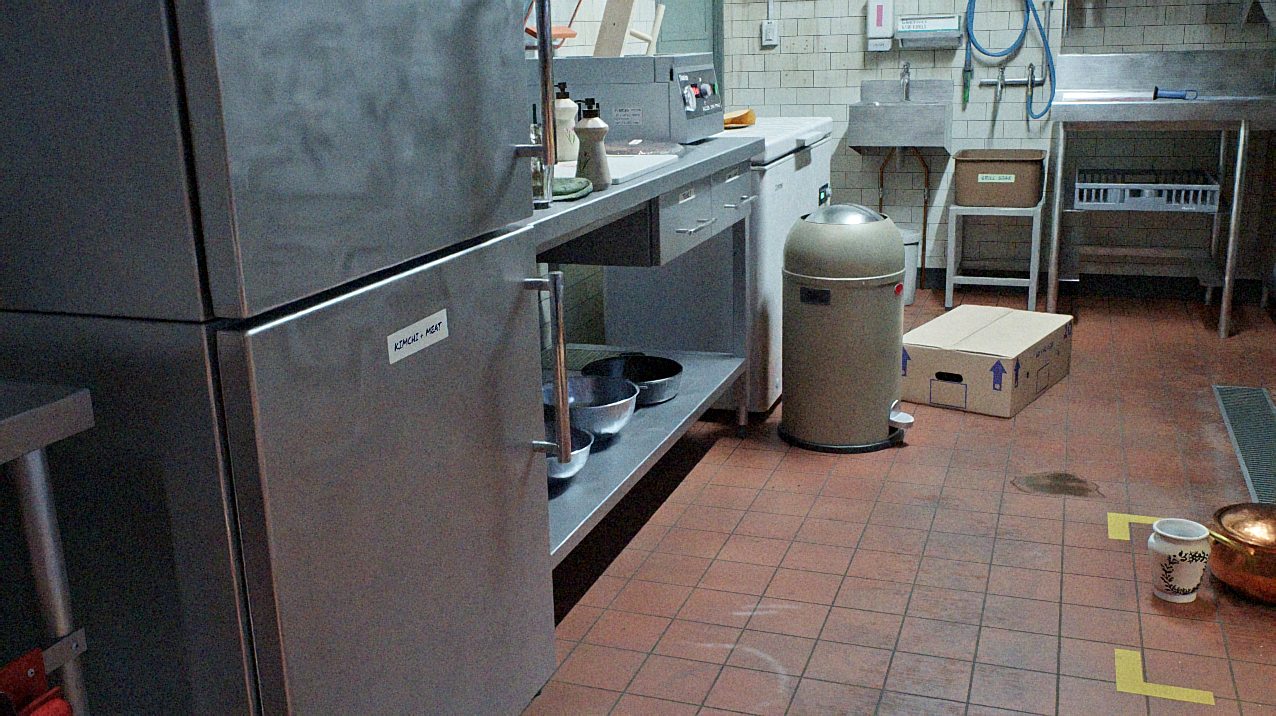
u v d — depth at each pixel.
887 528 2.871
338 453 1.357
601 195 2.232
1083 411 3.684
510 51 1.703
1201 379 3.970
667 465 3.336
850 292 3.272
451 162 1.561
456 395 1.615
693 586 2.602
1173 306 4.985
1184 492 3.032
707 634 2.393
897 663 2.262
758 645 2.344
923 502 3.021
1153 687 2.152
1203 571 2.443
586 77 3.100
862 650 2.313
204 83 1.133
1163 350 4.331
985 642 2.328
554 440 2.654
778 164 3.565
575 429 2.627
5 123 1.228
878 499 3.049
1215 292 5.044
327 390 1.328
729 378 3.302
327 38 1.287
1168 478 3.127
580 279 3.969
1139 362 4.189
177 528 1.290
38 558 1.174
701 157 2.853
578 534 2.311
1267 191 4.689
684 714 2.115
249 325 1.219
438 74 1.515
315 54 1.269
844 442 3.387
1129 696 2.127
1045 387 3.888
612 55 3.150
